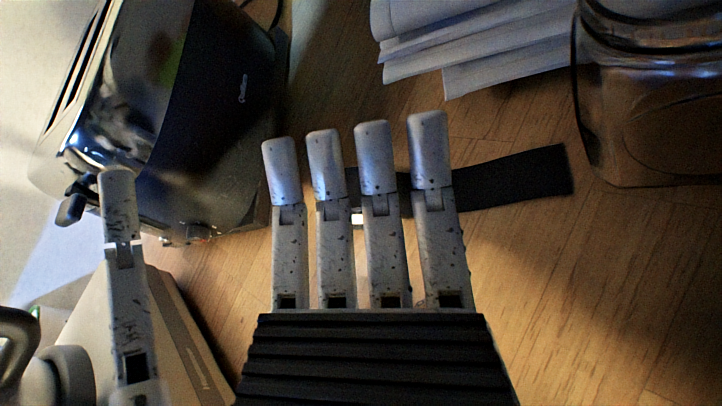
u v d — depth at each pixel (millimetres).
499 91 232
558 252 182
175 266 446
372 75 318
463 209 221
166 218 328
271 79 383
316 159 150
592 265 171
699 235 151
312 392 100
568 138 196
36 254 539
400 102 286
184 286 416
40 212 528
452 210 136
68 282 576
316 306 276
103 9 340
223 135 316
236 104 335
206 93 311
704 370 138
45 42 481
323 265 146
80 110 246
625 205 170
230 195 320
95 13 374
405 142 270
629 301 158
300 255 151
